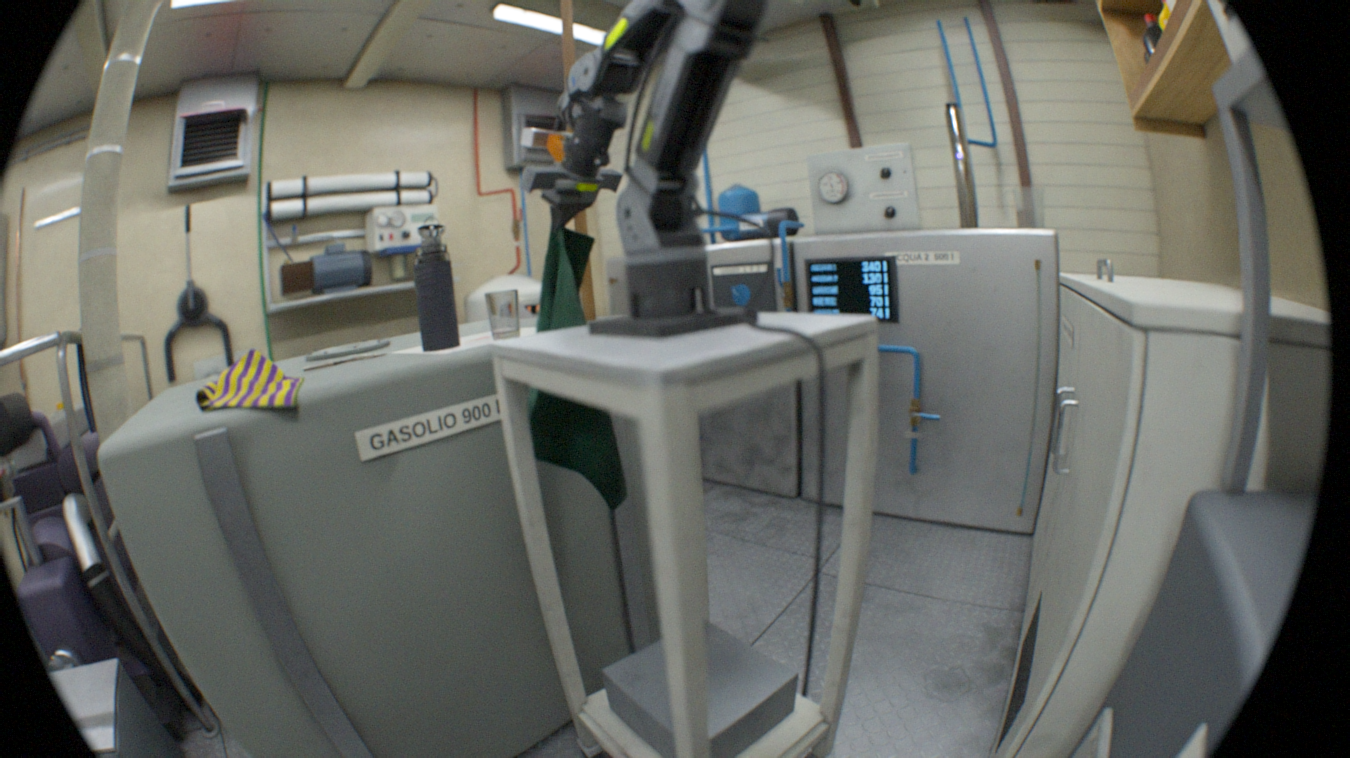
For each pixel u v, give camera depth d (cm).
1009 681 75.1
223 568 42.6
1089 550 40.7
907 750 67.9
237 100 140.4
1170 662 17.5
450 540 70.4
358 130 202.1
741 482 208.7
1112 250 140.9
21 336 64.2
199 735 54.6
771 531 169.9
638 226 53.9
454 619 70.2
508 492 78.5
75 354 95.7
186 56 100.0
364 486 60.0
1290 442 14.8
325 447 55.7
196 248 146.4
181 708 59.8
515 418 62.9
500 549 77.4
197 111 125.3
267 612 45.9
